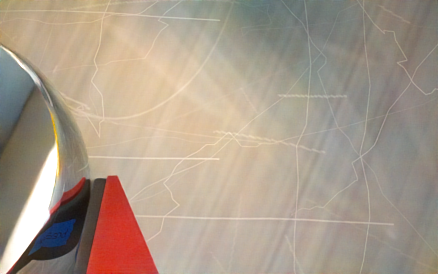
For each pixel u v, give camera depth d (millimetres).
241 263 181
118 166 187
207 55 192
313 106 189
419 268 180
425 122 188
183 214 184
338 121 188
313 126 188
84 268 137
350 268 181
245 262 181
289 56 192
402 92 190
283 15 194
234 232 183
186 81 191
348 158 186
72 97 191
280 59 192
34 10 196
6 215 145
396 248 181
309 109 189
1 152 147
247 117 189
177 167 186
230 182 185
